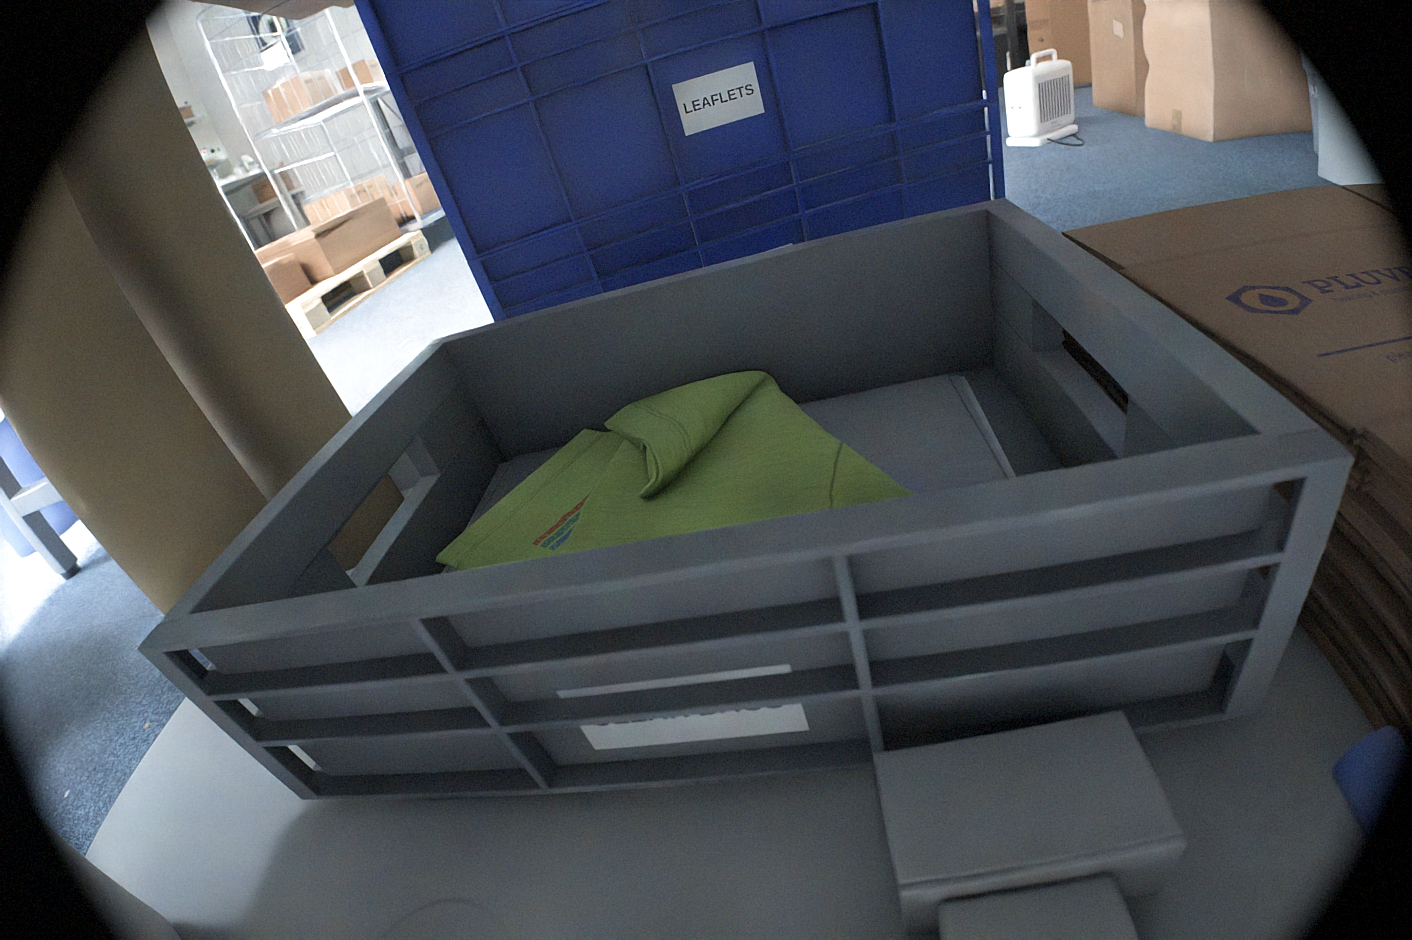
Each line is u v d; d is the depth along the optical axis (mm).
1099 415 282
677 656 215
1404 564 167
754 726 235
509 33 553
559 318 430
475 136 605
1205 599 185
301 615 209
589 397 465
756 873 219
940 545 179
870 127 662
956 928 162
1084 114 2184
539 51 575
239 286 370
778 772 234
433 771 274
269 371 392
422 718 242
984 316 410
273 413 399
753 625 193
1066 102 1870
